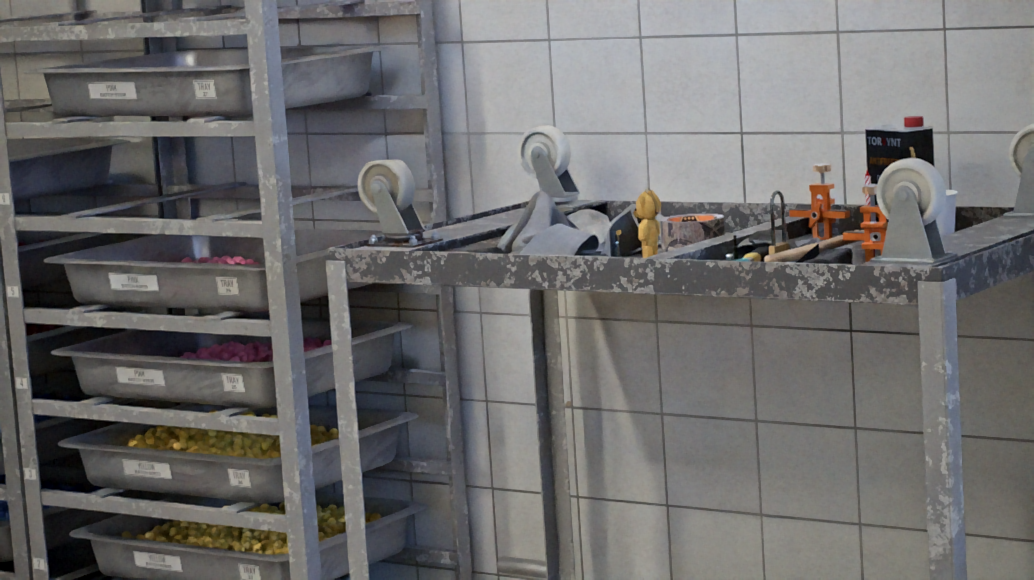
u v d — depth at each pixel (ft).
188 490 15.519
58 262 15.673
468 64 15.734
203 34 14.646
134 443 16.311
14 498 16.173
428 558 16.312
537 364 15.324
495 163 15.739
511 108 15.602
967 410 14.171
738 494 15.121
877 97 14.172
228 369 15.133
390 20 16.022
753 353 14.907
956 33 13.838
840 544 14.778
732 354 14.985
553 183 14.763
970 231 12.667
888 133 13.412
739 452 15.069
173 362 15.269
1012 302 13.909
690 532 15.361
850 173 14.345
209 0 16.851
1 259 15.916
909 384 14.351
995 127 13.797
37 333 17.455
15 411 16.061
